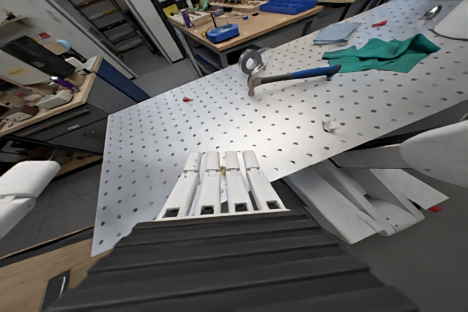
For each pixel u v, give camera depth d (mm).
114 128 517
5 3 1523
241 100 440
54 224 1194
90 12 3443
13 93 846
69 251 620
